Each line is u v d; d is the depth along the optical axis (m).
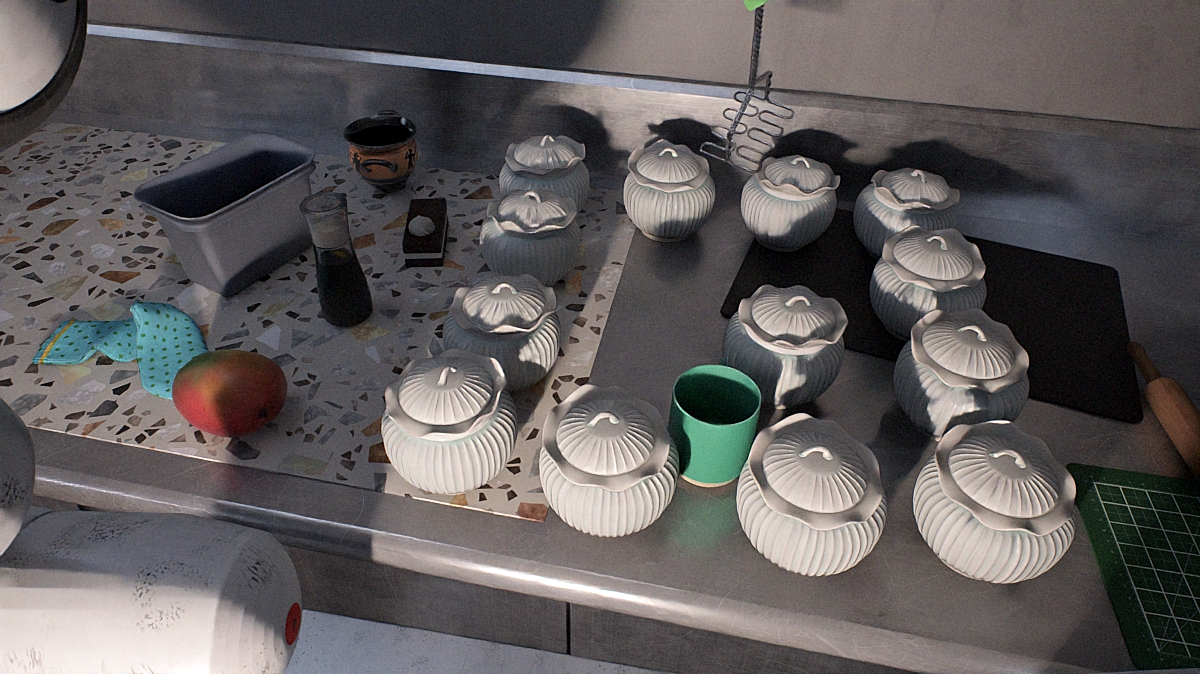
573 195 1.130
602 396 0.766
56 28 0.219
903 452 0.858
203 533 0.396
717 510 0.794
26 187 1.253
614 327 1.014
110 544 0.380
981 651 0.684
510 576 0.742
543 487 0.741
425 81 1.291
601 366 0.956
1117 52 1.080
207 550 0.385
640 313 1.037
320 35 1.309
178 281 1.069
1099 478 0.831
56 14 0.217
